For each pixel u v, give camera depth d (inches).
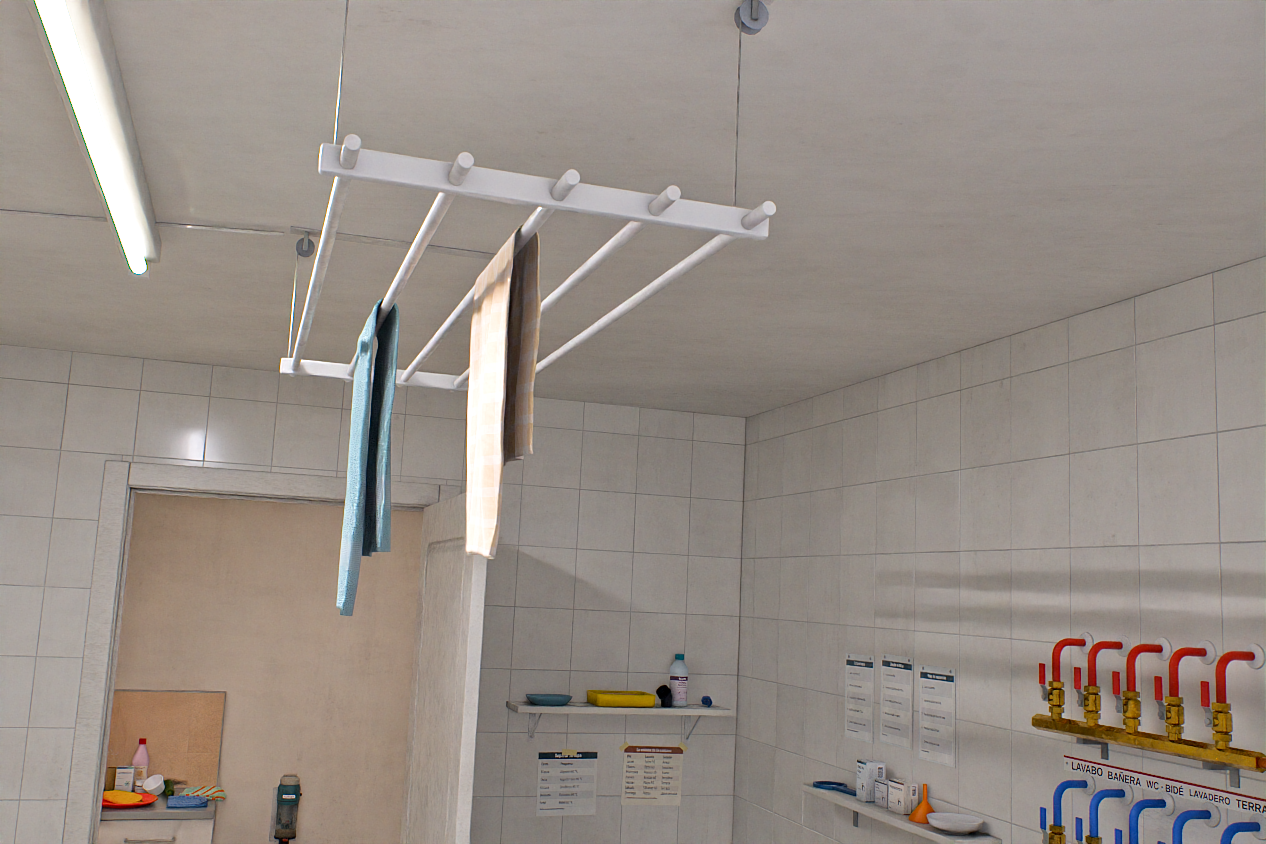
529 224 47.79
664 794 152.85
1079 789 93.27
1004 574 104.90
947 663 112.05
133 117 65.59
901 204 73.79
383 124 64.88
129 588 208.38
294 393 144.74
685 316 106.07
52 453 135.46
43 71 60.05
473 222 81.60
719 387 141.06
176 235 88.20
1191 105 57.61
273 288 103.01
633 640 154.25
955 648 111.03
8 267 100.12
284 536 217.65
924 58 54.02
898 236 80.20
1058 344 100.63
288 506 218.54
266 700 213.12
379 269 95.07
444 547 131.47
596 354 124.95
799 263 87.73
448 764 115.78
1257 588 78.68
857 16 50.46
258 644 213.89
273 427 143.46
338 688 217.26
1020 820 99.79
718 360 125.03
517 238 49.82
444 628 125.10
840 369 126.72
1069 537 97.13
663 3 50.14
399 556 223.70
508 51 55.32
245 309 111.68
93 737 132.62
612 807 150.61
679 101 60.00
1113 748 90.10
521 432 49.24
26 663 131.95
